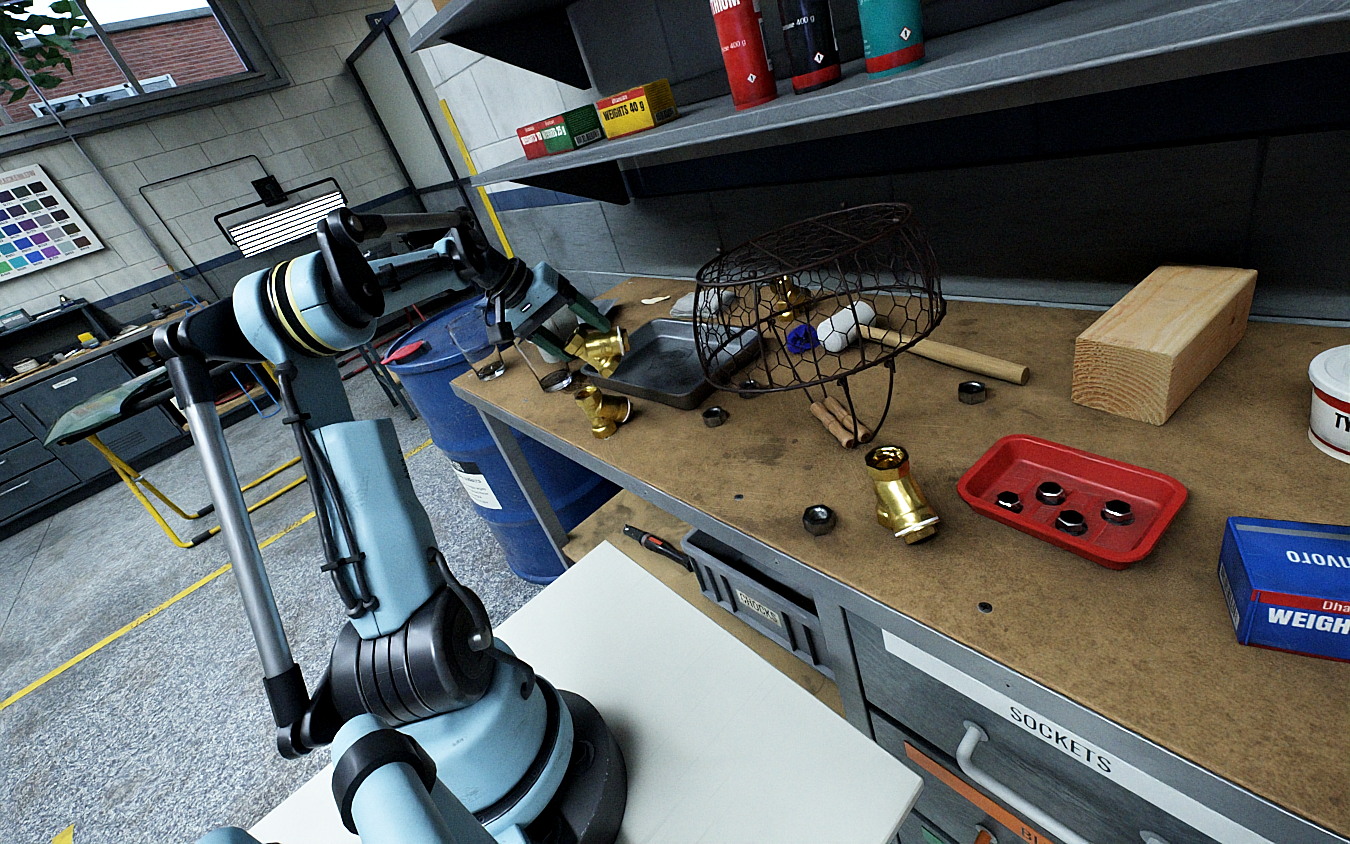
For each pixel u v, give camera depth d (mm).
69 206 4138
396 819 150
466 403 1608
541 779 407
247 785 1622
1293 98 590
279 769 1635
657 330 1197
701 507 711
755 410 861
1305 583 375
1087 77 698
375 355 3348
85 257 4262
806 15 602
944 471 639
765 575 1291
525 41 1235
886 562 559
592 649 613
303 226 4968
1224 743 366
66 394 3935
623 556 721
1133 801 456
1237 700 383
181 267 4610
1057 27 484
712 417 849
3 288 4033
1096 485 554
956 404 732
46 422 3898
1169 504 487
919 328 922
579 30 1295
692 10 1053
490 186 2042
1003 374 730
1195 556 473
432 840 142
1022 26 569
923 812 756
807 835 414
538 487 1509
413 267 506
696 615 610
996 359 741
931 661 555
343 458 365
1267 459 531
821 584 583
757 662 543
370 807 157
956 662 486
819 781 441
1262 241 663
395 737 180
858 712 735
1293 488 499
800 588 1233
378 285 409
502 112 1721
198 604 2498
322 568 354
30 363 4056
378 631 362
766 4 944
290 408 360
